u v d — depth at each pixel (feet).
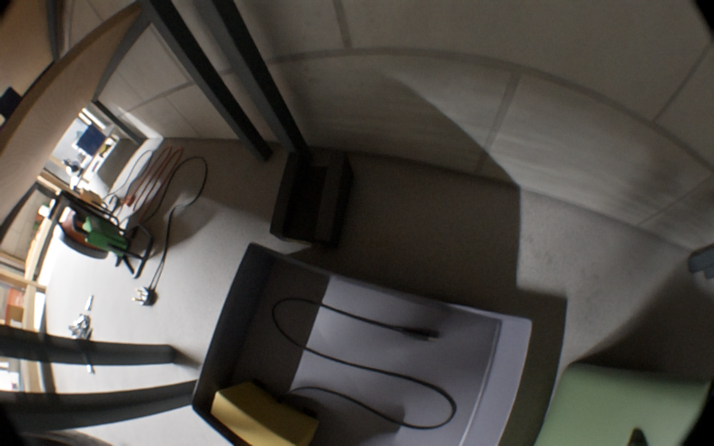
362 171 1.386
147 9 0.467
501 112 0.770
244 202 1.484
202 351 1.012
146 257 1.489
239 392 0.724
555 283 0.812
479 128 0.901
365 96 1.007
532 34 0.423
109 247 1.113
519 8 0.374
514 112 0.731
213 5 0.488
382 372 0.819
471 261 0.990
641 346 0.422
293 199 1.210
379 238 1.155
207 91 0.997
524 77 0.576
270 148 1.705
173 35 0.632
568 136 0.661
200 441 0.703
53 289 1.966
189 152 2.087
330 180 1.138
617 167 0.586
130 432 0.673
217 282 1.222
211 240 1.391
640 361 0.384
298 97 1.159
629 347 0.466
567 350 0.635
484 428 0.502
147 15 0.499
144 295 1.204
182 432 0.729
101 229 1.131
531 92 0.610
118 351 0.632
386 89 0.923
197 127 1.931
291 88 1.105
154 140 2.750
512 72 0.589
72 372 0.962
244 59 0.737
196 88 1.312
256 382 0.871
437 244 1.072
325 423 0.741
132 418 0.389
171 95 1.480
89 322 1.291
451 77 0.736
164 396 0.599
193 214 1.567
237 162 1.729
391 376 0.812
